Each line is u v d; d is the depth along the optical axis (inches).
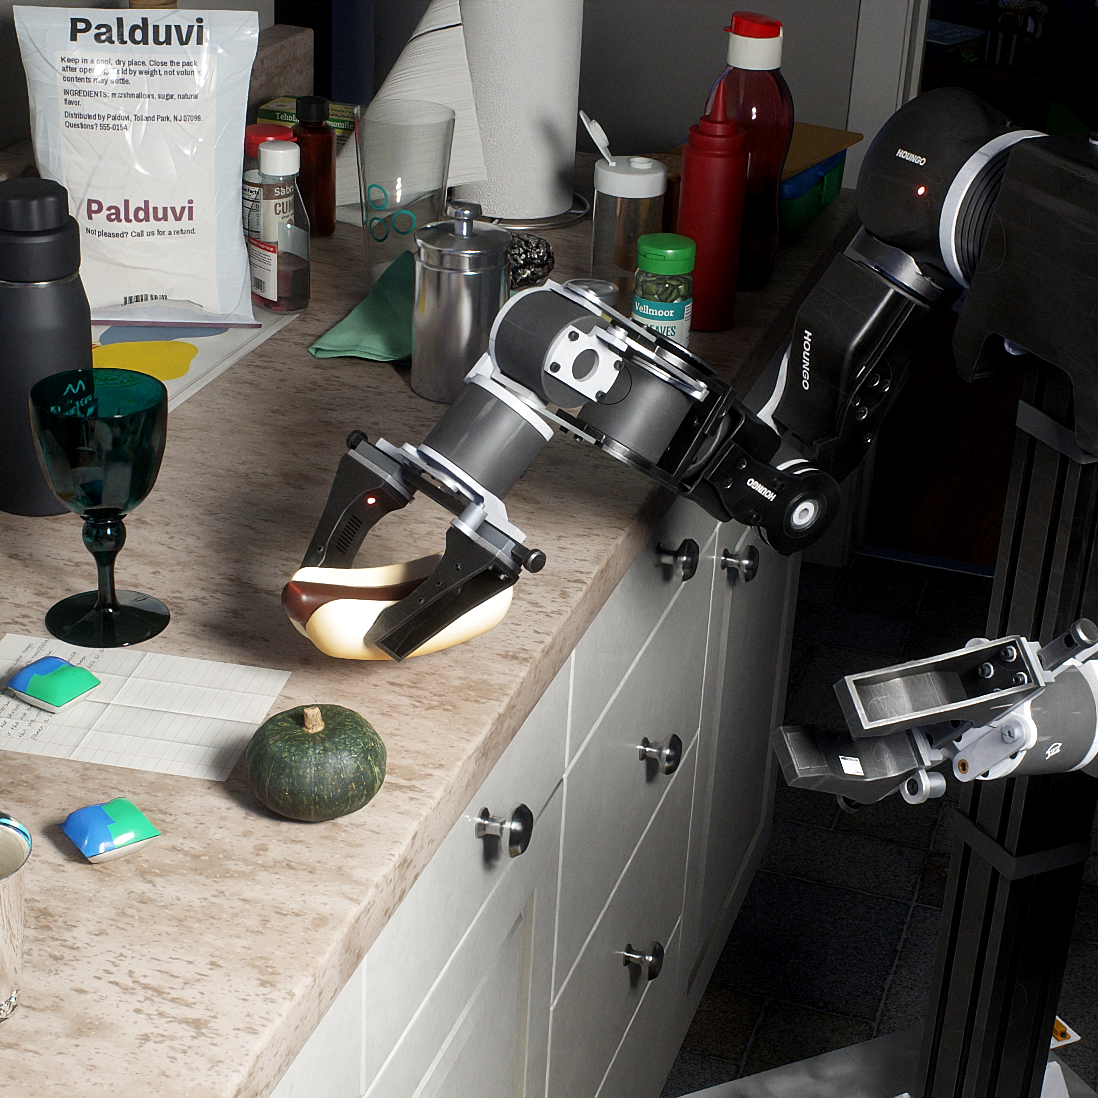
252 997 39.30
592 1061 71.64
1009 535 51.41
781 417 55.06
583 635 59.86
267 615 52.71
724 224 70.86
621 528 58.22
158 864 42.95
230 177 68.58
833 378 53.06
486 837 53.89
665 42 129.47
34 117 67.29
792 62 127.58
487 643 51.98
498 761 53.70
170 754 46.69
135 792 45.28
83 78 66.36
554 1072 66.31
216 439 62.31
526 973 61.07
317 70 253.02
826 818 112.34
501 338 48.53
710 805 85.15
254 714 48.39
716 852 88.49
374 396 65.88
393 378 67.31
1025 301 47.96
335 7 134.43
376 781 44.32
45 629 51.51
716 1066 93.89
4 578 53.79
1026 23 197.37
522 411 47.59
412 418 64.46
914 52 127.97
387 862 43.45
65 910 41.41
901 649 129.65
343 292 74.35
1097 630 36.91
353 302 73.47
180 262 69.16
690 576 66.72
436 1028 52.60
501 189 81.60
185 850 43.44
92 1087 36.86
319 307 72.86
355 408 64.94
